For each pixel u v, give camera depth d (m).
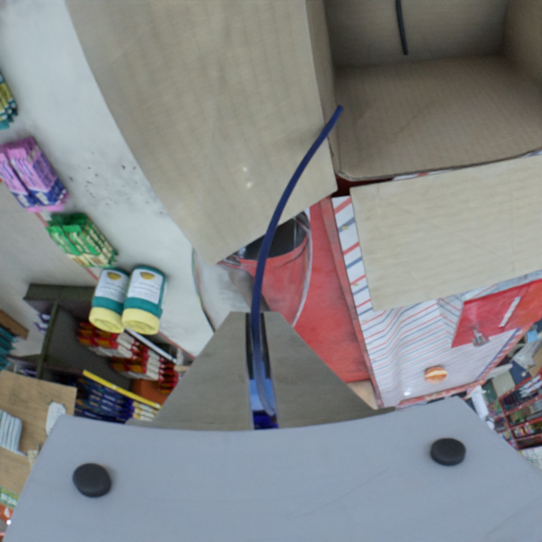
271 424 0.864
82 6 0.069
